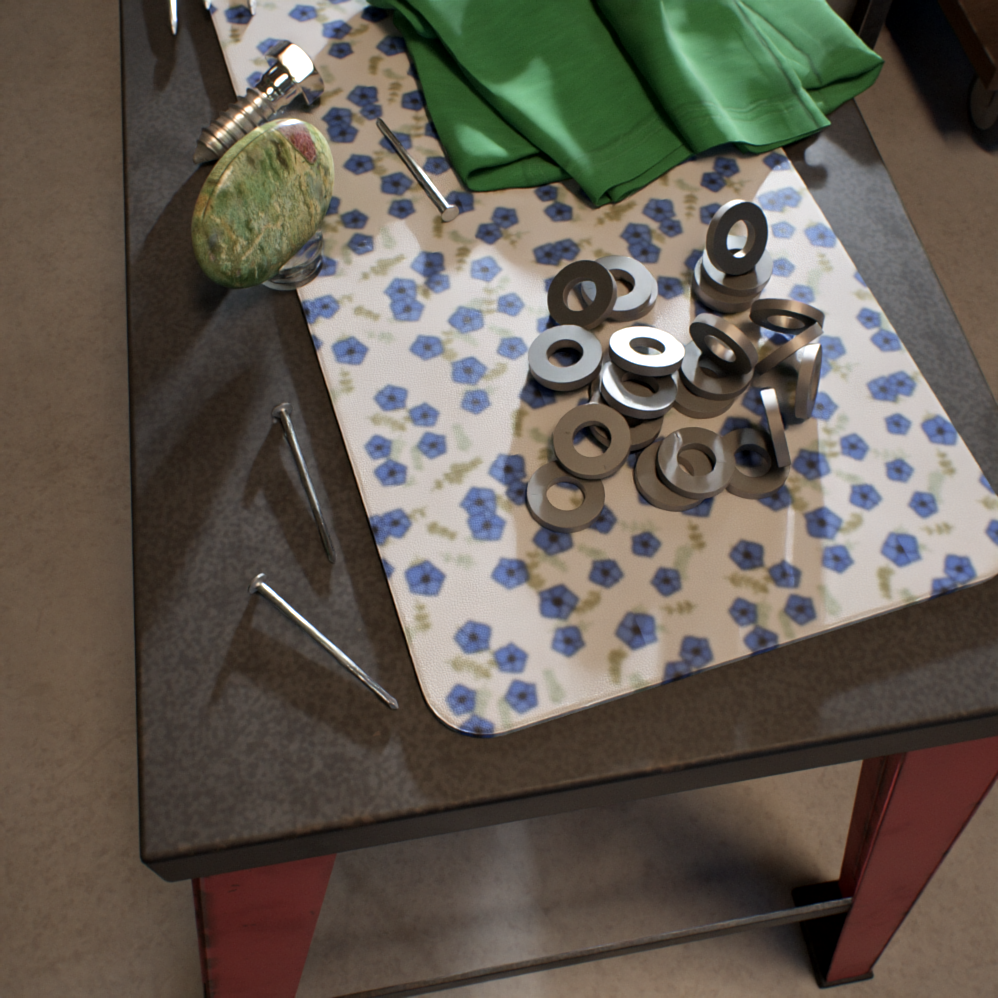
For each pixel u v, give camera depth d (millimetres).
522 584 374
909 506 394
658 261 444
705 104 463
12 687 972
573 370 402
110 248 1214
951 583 380
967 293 1226
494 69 478
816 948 881
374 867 910
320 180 417
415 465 395
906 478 399
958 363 430
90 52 1361
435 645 362
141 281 435
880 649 372
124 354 1147
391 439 400
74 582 1022
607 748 352
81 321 1165
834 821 941
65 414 1109
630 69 483
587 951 630
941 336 436
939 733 372
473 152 455
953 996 878
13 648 990
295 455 395
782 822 939
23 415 1107
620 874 914
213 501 390
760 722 358
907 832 523
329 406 411
